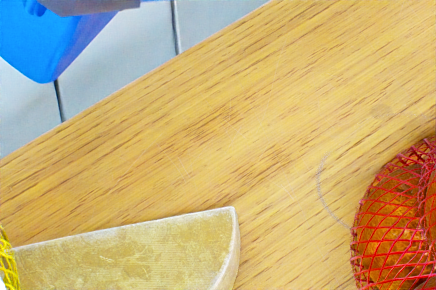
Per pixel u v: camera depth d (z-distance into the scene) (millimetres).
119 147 745
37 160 740
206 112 761
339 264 680
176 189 721
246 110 761
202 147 742
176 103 767
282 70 783
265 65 787
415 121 749
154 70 788
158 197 717
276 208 708
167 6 861
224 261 647
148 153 740
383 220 620
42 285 643
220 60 791
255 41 802
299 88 772
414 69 779
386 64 783
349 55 789
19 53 521
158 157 738
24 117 829
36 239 700
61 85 836
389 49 792
